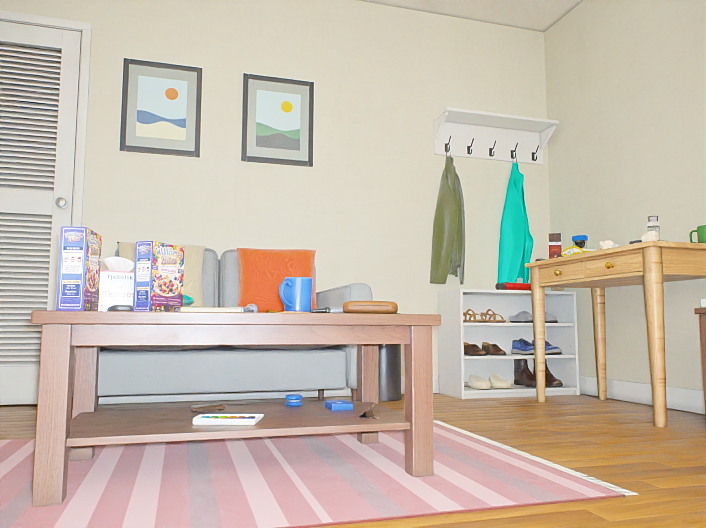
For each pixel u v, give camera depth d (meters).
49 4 3.091
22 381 2.886
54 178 3.033
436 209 3.580
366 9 3.629
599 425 2.371
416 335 1.554
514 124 3.745
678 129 2.880
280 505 1.275
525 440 2.051
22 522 1.160
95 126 3.099
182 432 1.388
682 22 2.877
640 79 3.133
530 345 3.487
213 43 3.327
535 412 2.730
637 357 3.091
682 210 2.841
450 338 3.376
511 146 3.818
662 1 3.004
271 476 1.522
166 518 1.186
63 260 1.350
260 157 3.317
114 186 3.097
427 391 1.547
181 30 3.281
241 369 2.371
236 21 3.379
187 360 2.314
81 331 1.337
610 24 3.371
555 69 3.865
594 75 3.491
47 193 3.001
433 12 3.753
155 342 1.381
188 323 1.369
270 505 1.275
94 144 3.089
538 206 3.855
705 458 1.775
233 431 1.413
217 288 2.920
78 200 3.026
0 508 1.248
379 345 3.152
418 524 1.173
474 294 3.545
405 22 3.700
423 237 3.591
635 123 3.158
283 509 1.247
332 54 3.534
